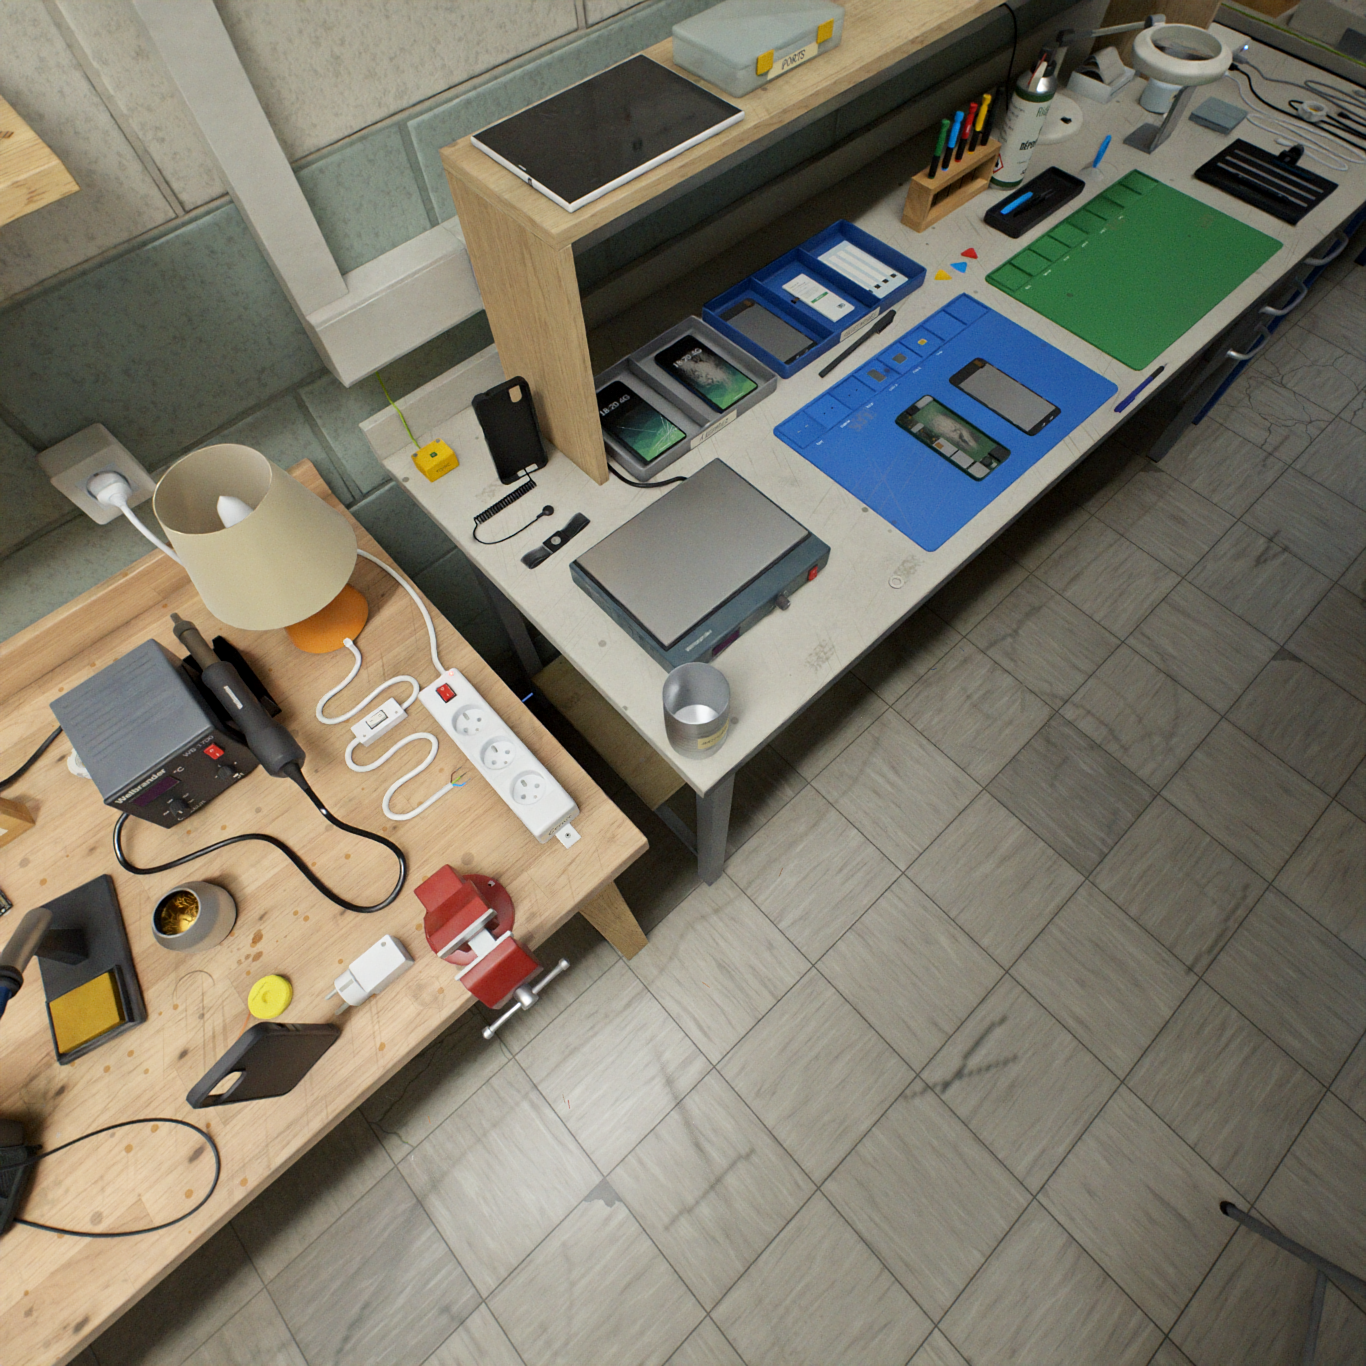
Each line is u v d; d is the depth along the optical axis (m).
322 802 0.763
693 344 1.119
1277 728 1.817
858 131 1.277
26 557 0.819
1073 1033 1.533
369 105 0.752
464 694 0.842
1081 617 1.960
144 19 0.572
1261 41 1.602
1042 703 1.855
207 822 0.825
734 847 1.713
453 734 0.822
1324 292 2.495
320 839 0.815
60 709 0.772
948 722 1.837
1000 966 1.592
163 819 0.798
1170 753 1.794
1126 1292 1.345
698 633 0.869
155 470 0.857
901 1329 1.328
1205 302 1.161
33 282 0.664
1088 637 1.934
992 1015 1.551
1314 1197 1.402
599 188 0.709
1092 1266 1.363
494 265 0.829
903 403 1.075
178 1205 0.670
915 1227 1.394
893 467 1.024
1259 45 1.502
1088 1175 1.425
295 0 0.655
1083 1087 1.490
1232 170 1.293
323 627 0.880
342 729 0.871
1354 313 2.450
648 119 0.759
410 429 1.044
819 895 1.663
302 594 0.772
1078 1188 1.416
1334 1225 1.382
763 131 0.783
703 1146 1.457
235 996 0.746
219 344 0.809
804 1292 1.354
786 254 1.187
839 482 1.013
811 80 0.802
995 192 1.295
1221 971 1.580
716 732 0.791
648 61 0.808
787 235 1.250
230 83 0.637
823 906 1.653
